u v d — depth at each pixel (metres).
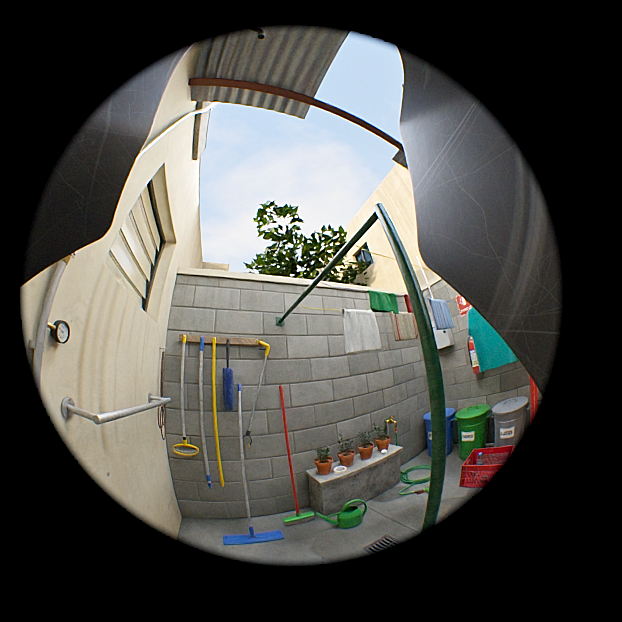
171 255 1.349
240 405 1.245
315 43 0.424
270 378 1.465
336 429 1.431
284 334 1.670
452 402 1.593
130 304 0.715
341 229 4.454
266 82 0.685
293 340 1.673
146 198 0.880
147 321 0.936
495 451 0.587
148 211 0.952
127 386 0.620
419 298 0.439
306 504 1.006
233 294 1.666
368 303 2.167
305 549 0.450
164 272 1.274
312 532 0.634
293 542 0.530
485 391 1.217
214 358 1.344
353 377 1.703
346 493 0.944
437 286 2.100
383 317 2.162
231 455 1.085
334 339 1.813
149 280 1.149
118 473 0.308
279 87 0.732
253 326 1.606
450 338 1.770
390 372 1.866
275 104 0.850
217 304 1.577
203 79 0.536
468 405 1.369
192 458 0.972
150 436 0.735
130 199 0.559
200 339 1.368
